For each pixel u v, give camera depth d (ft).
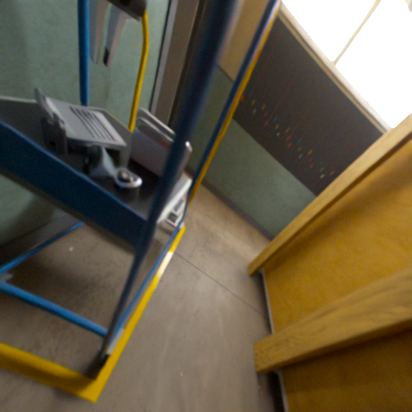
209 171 7.749
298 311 3.655
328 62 5.403
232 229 7.022
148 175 1.756
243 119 6.441
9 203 2.052
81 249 2.995
